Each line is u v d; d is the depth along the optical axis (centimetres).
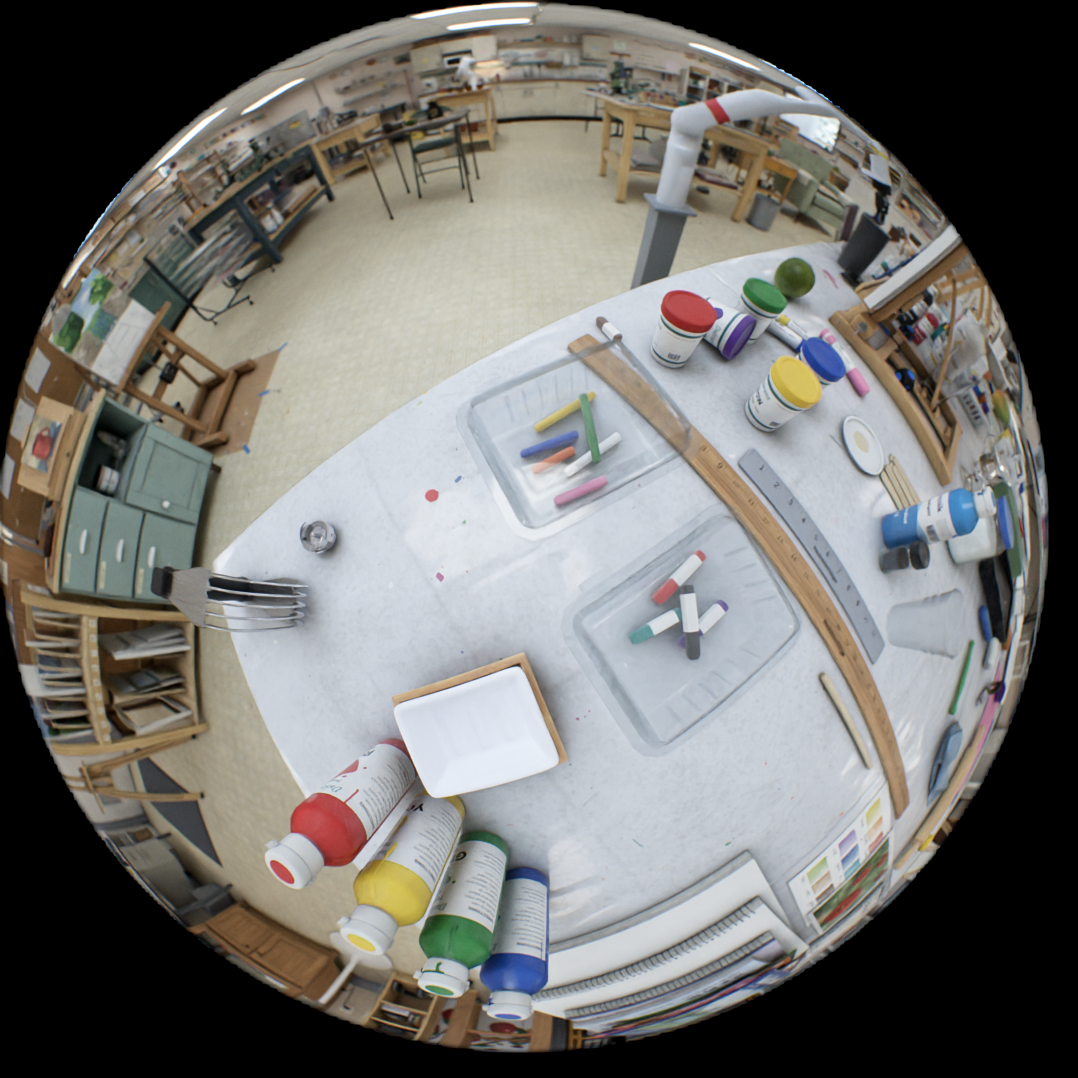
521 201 161.9
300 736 24.5
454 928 10.0
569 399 31.1
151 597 76.3
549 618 26.0
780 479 26.9
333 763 23.7
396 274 145.6
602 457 29.3
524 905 15.1
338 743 24.2
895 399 28.1
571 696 24.3
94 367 45.4
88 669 37.2
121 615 59.7
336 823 12.0
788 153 103.9
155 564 80.1
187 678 89.5
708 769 21.4
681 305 24.9
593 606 26.0
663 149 126.7
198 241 115.0
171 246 127.8
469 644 26.0
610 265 134.0
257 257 162.6
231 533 112.4
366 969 48.9
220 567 29.8
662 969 11.0
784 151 104.3
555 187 167.5
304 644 26.9
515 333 124.0
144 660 86.8
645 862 19.3
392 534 29.0
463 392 32.3
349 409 121.3
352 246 164.9
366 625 27.0
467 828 21.6
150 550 77.9
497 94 214.1
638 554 26.8
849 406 28.8
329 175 224.3
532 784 22.5
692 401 30.1
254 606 19.4
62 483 35.2
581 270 133.7
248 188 104.4
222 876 62.7
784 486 26.7
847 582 23.6
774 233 147.1
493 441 30.5
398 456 31.0
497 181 177.9
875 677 20.8
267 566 29.2
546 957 9.8
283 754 24.0
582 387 31.4
